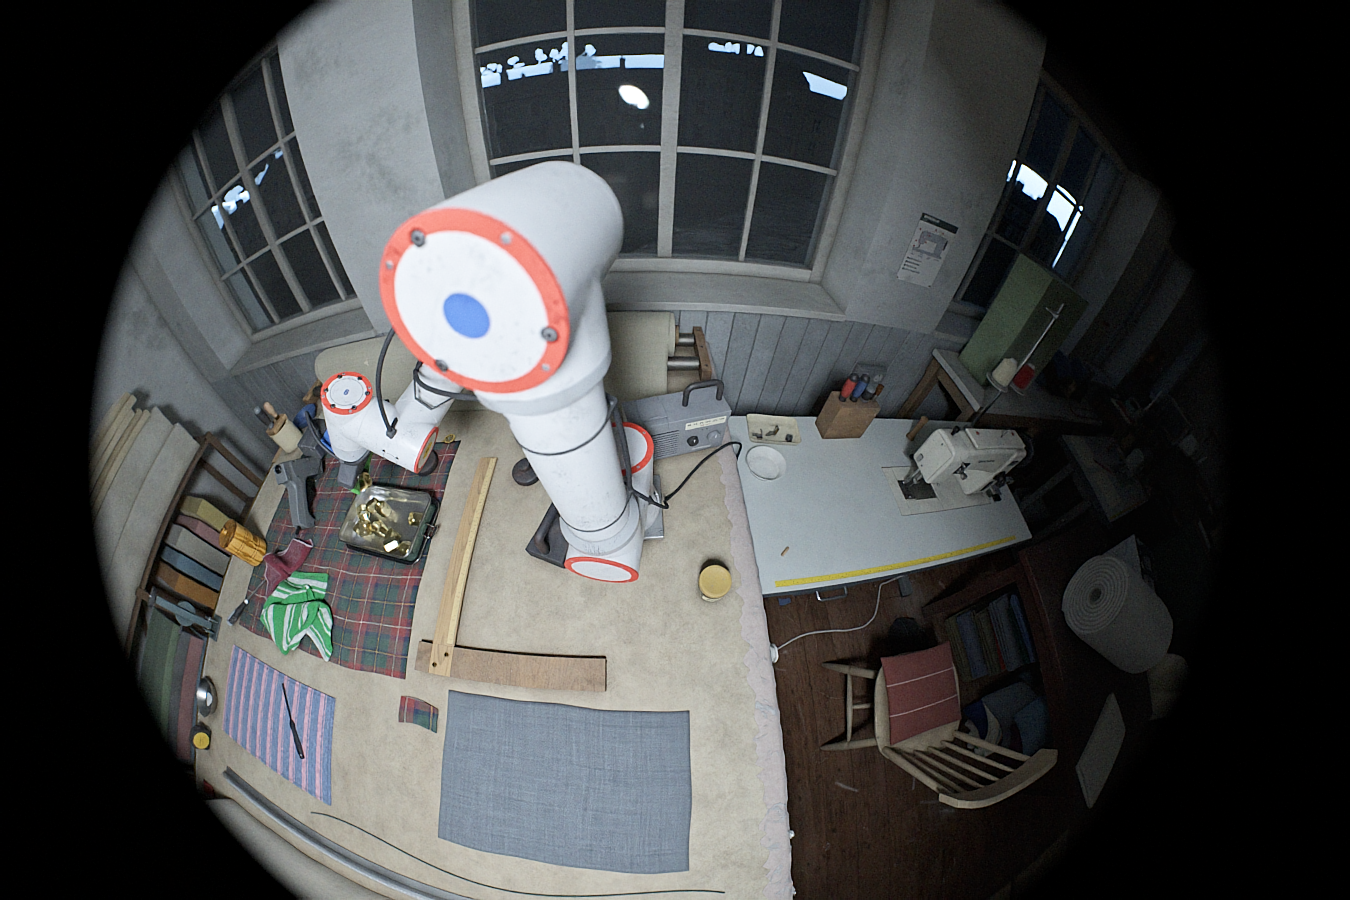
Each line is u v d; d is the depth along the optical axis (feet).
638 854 1.091
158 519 1.607
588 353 0.691
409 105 1.653
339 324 3.850
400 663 1.632
